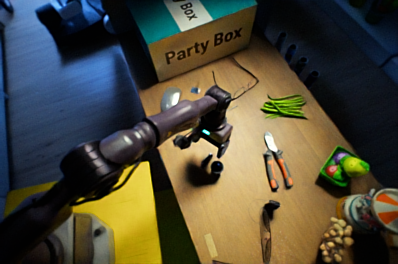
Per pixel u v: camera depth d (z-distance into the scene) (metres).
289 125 0.762
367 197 0.562
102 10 2.077
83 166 0.293
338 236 0.572
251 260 0.604
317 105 0.788
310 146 0.728
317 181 0.681
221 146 0.570
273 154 0.723
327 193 0.666
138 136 0.337
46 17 1.933
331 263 0.593
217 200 0.673
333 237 0.593
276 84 0.832
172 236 1.447
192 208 0.667
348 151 0.664
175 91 0.815
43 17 1.924
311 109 0.783
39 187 0.759
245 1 0.745
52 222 0.319
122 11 0.924
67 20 2.108
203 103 0.444
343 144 0.725
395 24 1.916
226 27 0.767
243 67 0.872
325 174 0.652
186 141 0.514
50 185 0.760
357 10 2.006
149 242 0.674
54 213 0.319
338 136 0.737
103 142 0.316
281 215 0.647
